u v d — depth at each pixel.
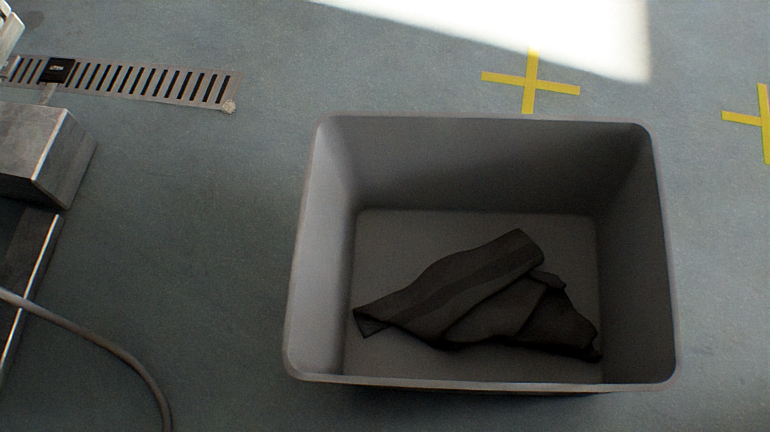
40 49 1.474
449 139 0.969
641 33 1.336
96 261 1.189
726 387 0.985
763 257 1.082
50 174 1.164
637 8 1.370
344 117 0.938
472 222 1.161
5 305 1.122
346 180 1.082
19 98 1.405
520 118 0.908
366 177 1.090
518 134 0.943
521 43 1.344
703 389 0.988
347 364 1.061
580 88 1.280
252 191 1.231
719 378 0.993
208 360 1.084
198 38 1.428
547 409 1.002
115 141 1.316
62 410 1.056
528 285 1.031
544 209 1.145
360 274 1.133
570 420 0.990
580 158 0.987
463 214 1.170
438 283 1.022
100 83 1.395
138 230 1.212
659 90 1.264
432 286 1.029
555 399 1.008
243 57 1.388
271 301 1.126
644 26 1.345
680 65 1.290
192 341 1.102
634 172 0.942
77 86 1.399
